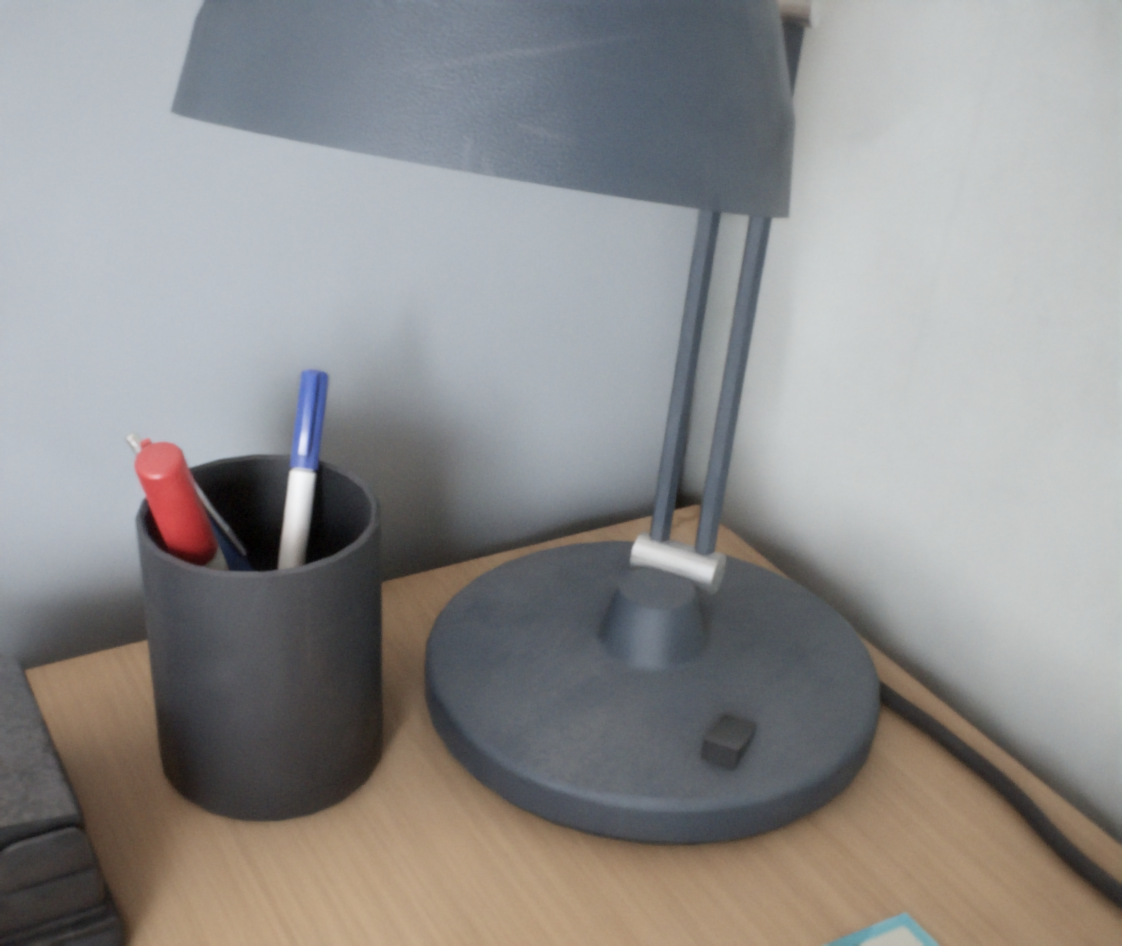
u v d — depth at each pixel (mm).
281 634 476
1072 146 498
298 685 488
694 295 530
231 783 506
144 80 524
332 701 498
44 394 562
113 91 521
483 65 272
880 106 575
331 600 478
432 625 619
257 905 482
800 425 663
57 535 592
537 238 627
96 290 552
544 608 588
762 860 505
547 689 544
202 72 304
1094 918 485
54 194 528
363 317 608
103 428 579
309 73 281
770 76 304
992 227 538
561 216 627
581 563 620
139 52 518
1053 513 541
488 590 603
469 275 621
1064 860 504
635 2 278
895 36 560
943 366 575
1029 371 537
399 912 481
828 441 648
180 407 590
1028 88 510
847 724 535
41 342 552
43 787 449
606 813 503
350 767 519
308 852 503
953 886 496
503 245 621
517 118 273
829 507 657
